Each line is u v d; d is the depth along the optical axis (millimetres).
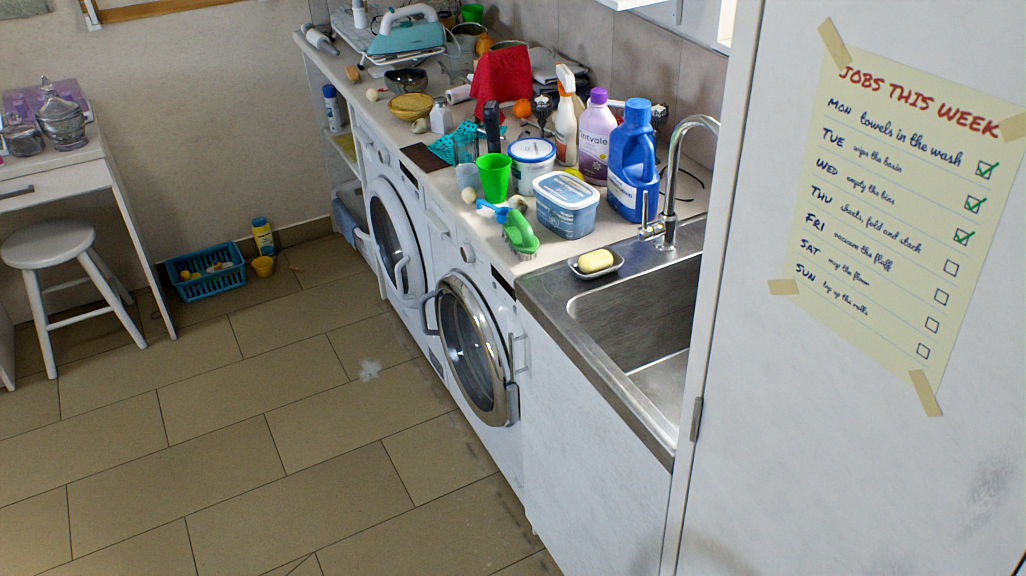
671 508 1326
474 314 1971
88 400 2682
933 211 690
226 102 2960
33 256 2590
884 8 672
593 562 1767
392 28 2475
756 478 1074
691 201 1878
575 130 1976
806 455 959
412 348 2846
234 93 2956
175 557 2177
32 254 2600
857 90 723
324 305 3064
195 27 2771
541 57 2424
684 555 1346
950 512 781
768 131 845
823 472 940
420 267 2409
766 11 794
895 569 879
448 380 2598
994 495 727
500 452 2305
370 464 2421
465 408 2512
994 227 643
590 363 1441
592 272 1642
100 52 2672
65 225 2741
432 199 2111
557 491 1838
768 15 793
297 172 3246
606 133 1855
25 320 3036
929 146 674
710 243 994
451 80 2474
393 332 2921
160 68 2788
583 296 1609
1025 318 644
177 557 2177
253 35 2878
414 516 2263
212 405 2645
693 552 1312
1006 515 722
